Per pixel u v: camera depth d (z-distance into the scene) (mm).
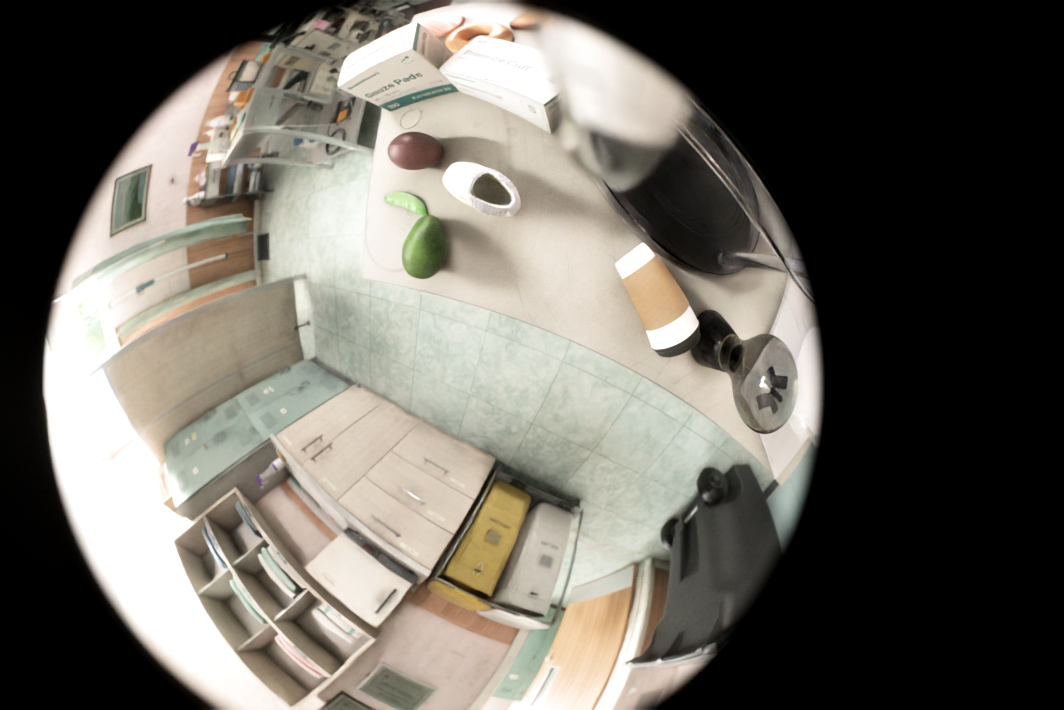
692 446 627
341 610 676
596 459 1021
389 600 657
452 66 68
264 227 1741
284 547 986
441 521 963
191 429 1026
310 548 1065
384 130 199
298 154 1051
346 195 1085
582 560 1416
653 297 126
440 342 1256
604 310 200
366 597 650
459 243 255
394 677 465
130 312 698
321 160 843
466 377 1269
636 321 181
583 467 1087
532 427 1175
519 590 747
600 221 155
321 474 1063
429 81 102
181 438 930
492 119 139
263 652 340
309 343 2079
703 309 117
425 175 223
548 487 1288
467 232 243
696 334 106
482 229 232
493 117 136
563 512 1117
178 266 1099
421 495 1070
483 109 133
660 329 133
